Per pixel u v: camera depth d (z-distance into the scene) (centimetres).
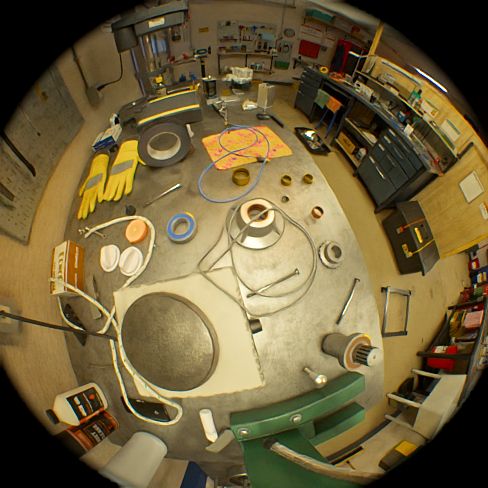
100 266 27.7
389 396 73.7
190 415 19.2
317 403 17.4
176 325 20.0
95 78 23.0
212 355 18.9
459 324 61.6
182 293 22.6
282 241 31.1
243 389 18.3
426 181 89.9
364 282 29.1
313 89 143.1
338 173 158.7
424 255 91.2
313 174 37.4
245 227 27.4
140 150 28.2
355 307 27.4
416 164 71.1
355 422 14.6
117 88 45.7
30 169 11.1
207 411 19.2
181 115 39.5
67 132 22.6
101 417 12.3
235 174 35.3
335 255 30.6
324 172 156.8
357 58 123.4
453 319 77.9
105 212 31.9
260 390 22.1
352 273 29.6
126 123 45.8
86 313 23.9
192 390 17.7
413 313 109.0
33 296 14.6
